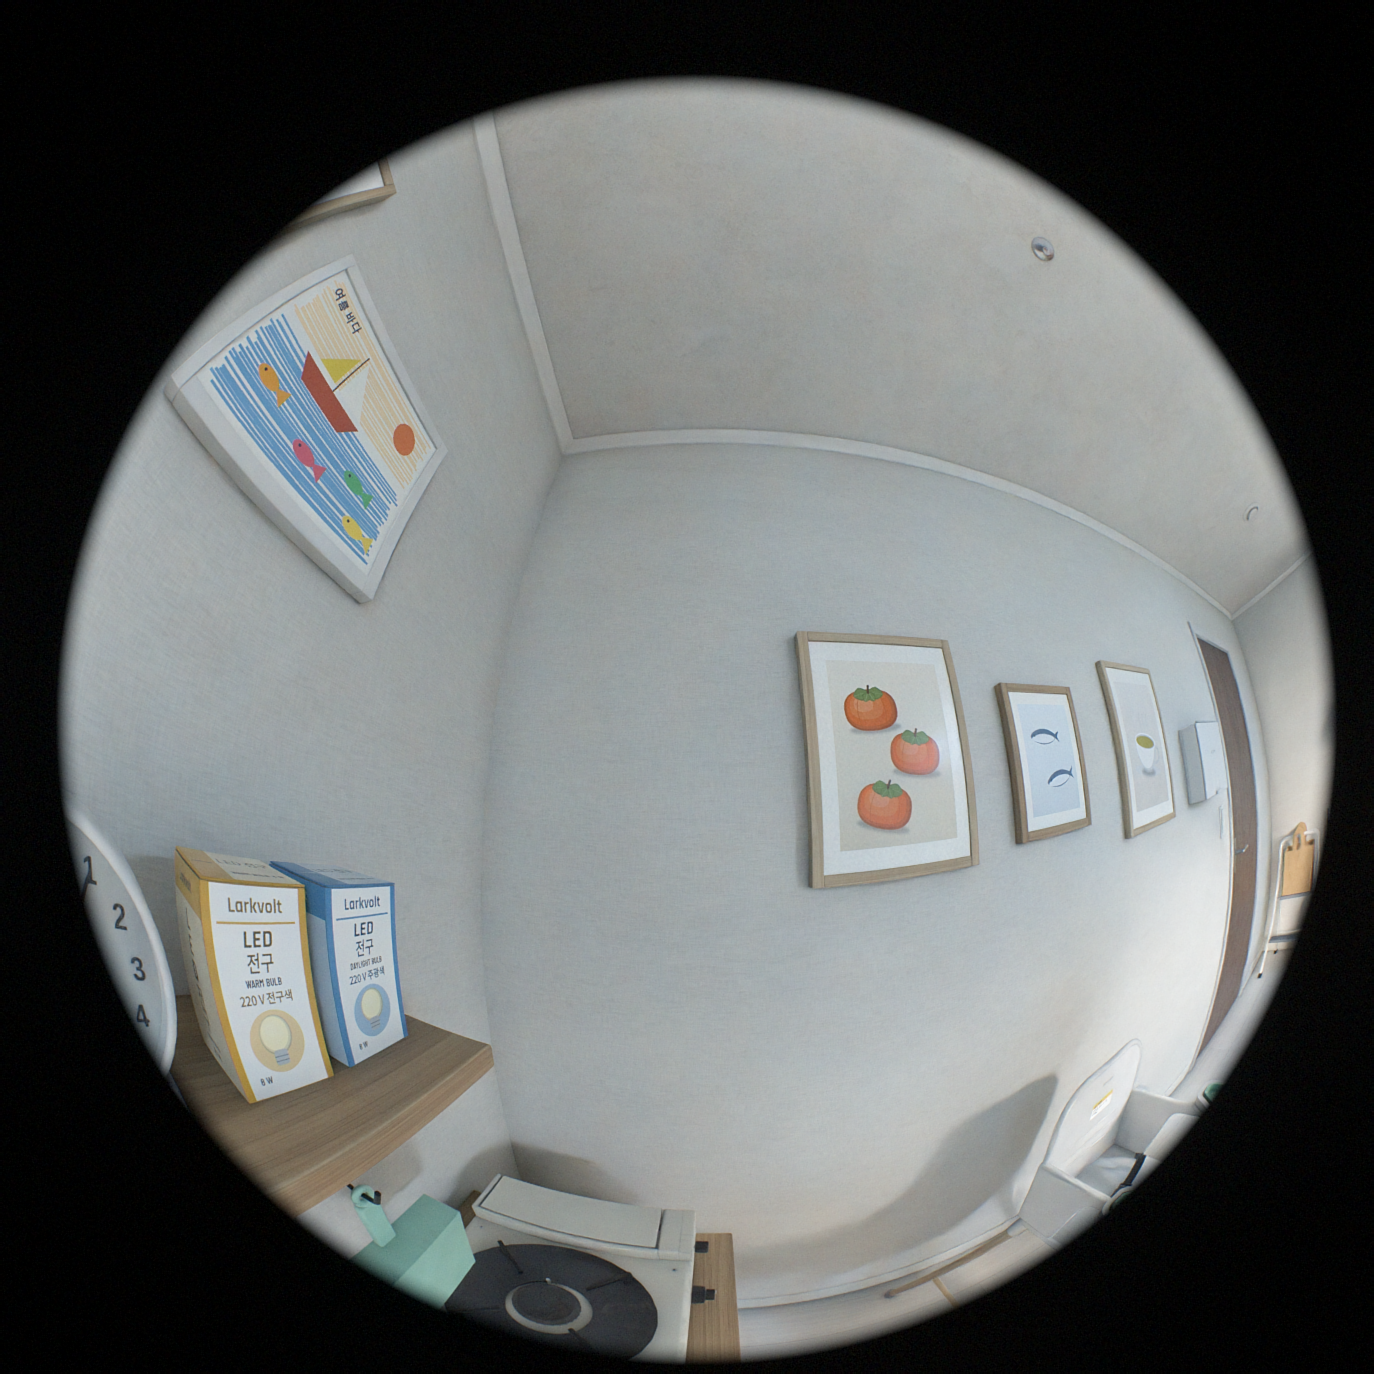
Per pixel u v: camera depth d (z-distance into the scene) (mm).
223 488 98
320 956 126
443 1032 194
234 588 140
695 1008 485
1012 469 745
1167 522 590
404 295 178
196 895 55
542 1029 469
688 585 692
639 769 596
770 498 762
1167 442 328
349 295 102
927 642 627
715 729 612
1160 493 509
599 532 740
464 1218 147
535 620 680
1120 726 570
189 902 54
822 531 732
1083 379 364
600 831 569
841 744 581
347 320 123
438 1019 352
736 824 569
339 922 144
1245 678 623
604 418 765
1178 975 333
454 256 203
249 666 168
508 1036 461
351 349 152
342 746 287
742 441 821
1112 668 615
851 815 548
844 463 808
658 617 673
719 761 597
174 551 69
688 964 507
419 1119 98
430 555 416
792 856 552
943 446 752
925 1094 400
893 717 591
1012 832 542
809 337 541
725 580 694
